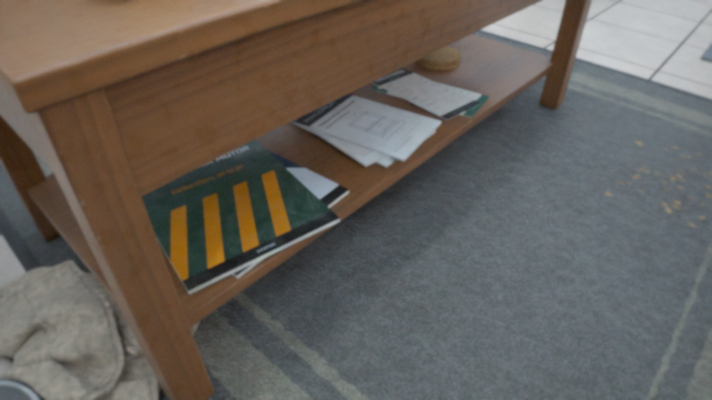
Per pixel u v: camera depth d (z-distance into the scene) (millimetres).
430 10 558
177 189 669
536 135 1016
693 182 886
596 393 553
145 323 422
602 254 736
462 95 914
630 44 1476
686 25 1646
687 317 639
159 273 409
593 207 827
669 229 781
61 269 667
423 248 746
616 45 1466
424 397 552
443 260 729
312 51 444
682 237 768
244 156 735
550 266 717
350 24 466
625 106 1127
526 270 711
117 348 557
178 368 483
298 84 449
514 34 1523
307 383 566
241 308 654
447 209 821
